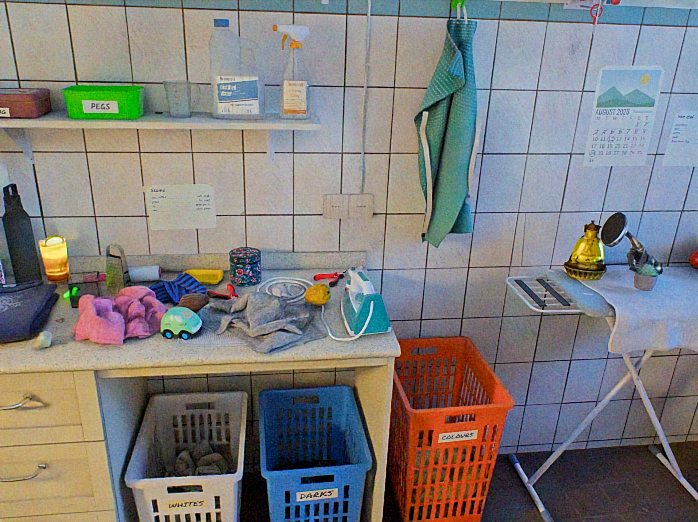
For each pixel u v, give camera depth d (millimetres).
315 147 1849
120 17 1636
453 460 2013
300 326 1561
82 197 1813
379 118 1840
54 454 1530
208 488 1700
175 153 1799
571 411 2409
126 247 1893
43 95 1594
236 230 1919
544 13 1783
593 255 1960
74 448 1531
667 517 2162
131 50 1672
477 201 1993
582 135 1952
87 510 1614
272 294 1796
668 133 1990
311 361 1550
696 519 2157
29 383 1441
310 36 1721
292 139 1830
